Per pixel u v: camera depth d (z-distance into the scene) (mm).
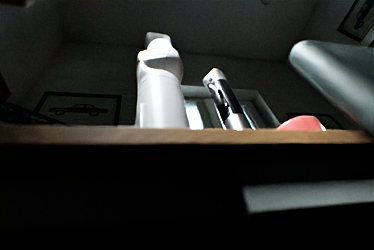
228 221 206
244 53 2298
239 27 2088
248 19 2047
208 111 1602
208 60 2104
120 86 1489
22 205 177
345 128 1593
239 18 2027
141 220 187
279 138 241
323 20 1949
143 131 211
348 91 235
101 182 205
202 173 235
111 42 1992
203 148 215
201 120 1549
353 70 245
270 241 298
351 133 275
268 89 1856
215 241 241
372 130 212
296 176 227
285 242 317
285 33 2211
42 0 1451
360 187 231
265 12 2026
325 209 207
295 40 2287
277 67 2288
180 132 219
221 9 1944
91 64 1647
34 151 180
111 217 182
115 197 197
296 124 385
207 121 1531
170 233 370
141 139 202
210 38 2119
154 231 352
